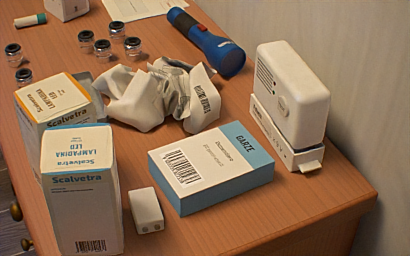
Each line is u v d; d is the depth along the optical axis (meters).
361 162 0.661
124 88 0.725
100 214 0.518
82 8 0.887
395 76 0.559
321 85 0.603
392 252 0.651
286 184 0.635
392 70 0.560
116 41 0.830
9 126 0.699
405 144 0.577
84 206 0.509
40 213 0.598
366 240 0.696
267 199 0.619
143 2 0.922
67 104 0.549
